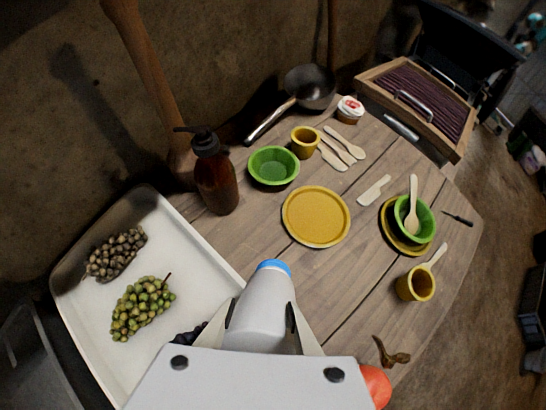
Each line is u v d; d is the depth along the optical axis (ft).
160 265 1.315
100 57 0.676
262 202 1.344
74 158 1.018
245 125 1.540
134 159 1.336
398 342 1.016
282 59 1.355
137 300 1.172
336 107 1.496
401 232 1.103
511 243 3.021
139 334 1.224
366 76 1.416
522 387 1.933
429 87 1.408
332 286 1.157
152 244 1.360
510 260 2.943
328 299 1.143
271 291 0.567
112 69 0.772
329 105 1.510
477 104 1.906
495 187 3.467
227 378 0.203
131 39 0.495
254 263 1.252
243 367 0.218
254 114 1.564
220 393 0.185
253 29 0.989
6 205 0.857
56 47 0.486
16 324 1.245
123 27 0.438
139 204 1.450
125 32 0.460
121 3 0.338
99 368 1.120
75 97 0.761
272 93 1.645
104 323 1.271
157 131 1.285
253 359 0.229
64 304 1.259
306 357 0.227
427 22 1.007
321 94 1.451
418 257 1.113
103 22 0.524
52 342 1.157
